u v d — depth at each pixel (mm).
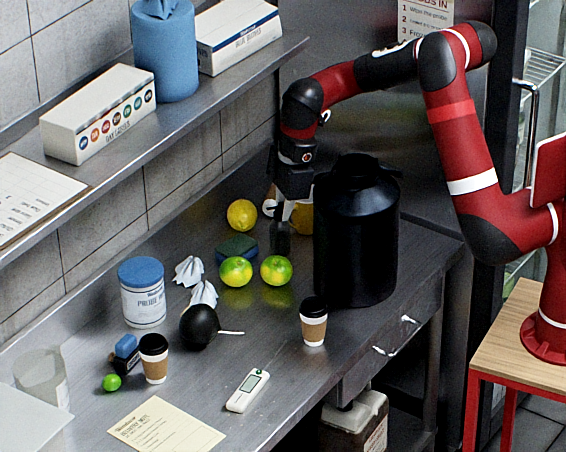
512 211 3173
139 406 3190
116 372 3275
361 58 3399
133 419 3158
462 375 3988
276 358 3330
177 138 3010
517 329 3475
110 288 3433
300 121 3361
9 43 2853
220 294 3500
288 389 3252
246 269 3491
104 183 2848
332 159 3794
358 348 3368
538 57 3974
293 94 3334
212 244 3650
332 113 3705
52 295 3284
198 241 3658
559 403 4525
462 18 3334
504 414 3898
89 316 3399
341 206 3314
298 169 3434
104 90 2947
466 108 3103
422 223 3754
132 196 3416
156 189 3492
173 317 3428
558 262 3289
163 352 3186
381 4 3432
